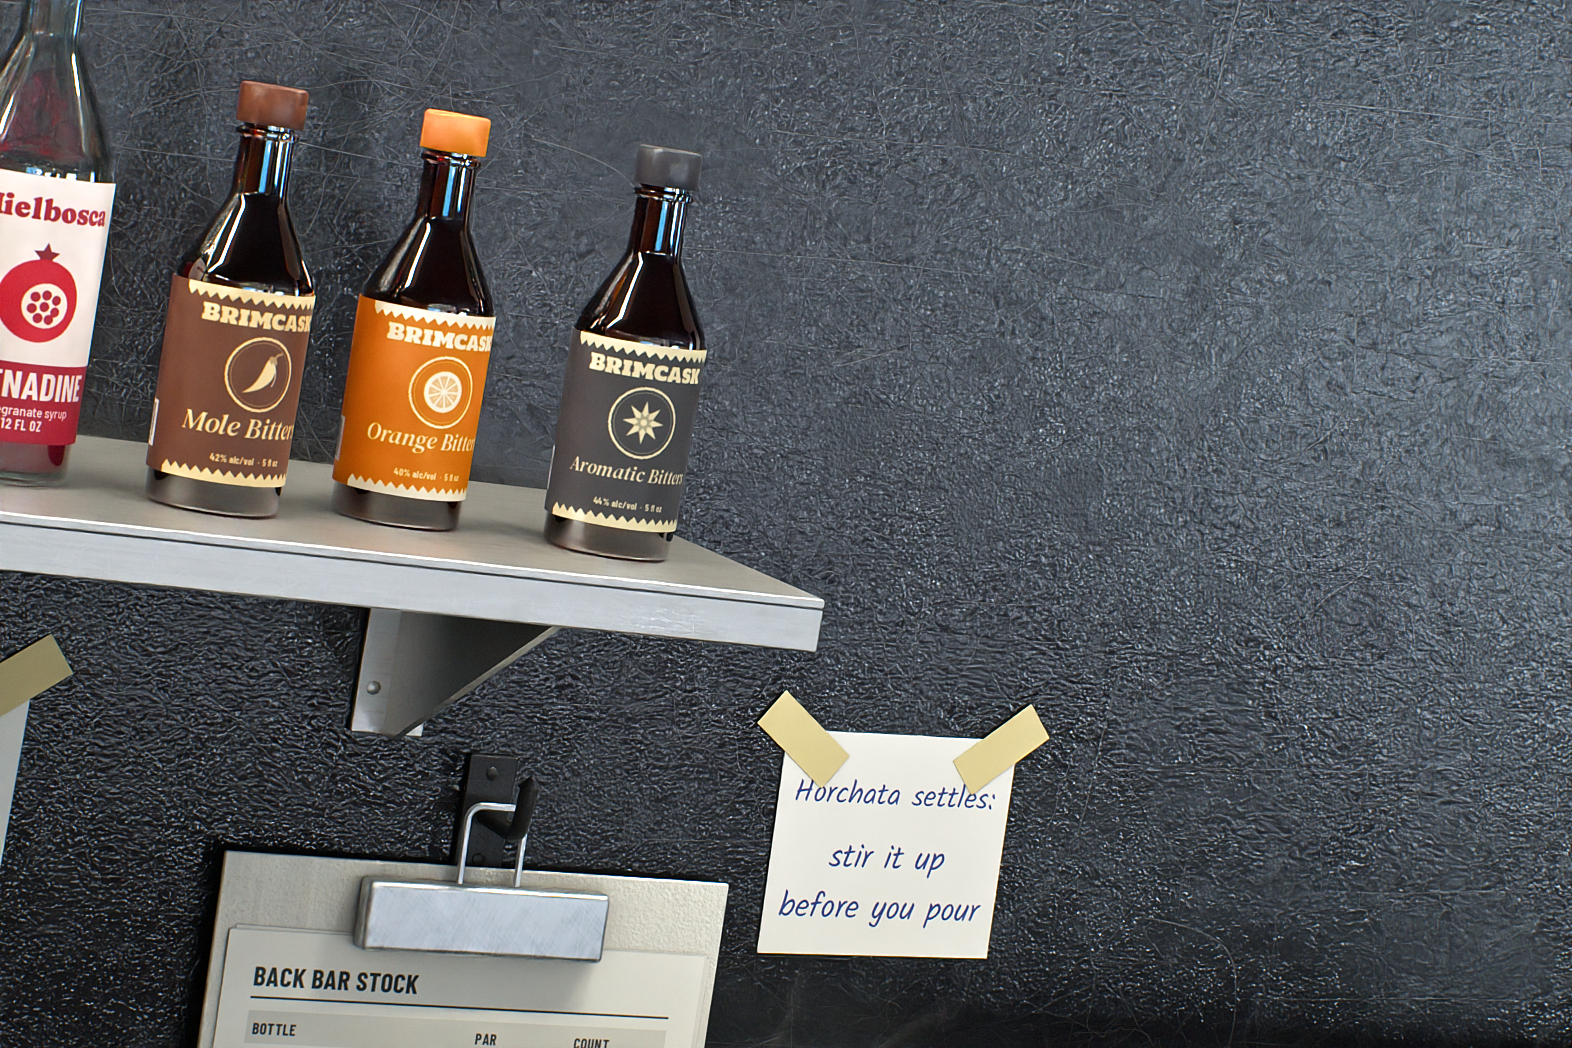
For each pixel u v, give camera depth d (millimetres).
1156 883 1838
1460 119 1839
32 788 1604
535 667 1688
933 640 1767
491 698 1682
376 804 1668
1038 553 1782
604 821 1714
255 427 1413
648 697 1713
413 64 1621
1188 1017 1857
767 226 1700
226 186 1597
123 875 1627
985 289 1749
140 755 1621
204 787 1635
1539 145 1859
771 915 1754
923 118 1723
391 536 1440
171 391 1415
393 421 1461
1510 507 1886
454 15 1625
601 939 1694
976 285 1747
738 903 1748
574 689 1698
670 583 1442
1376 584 1862
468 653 1584
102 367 1588
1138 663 1814
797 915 1760
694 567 1499
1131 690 1815
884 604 1754
